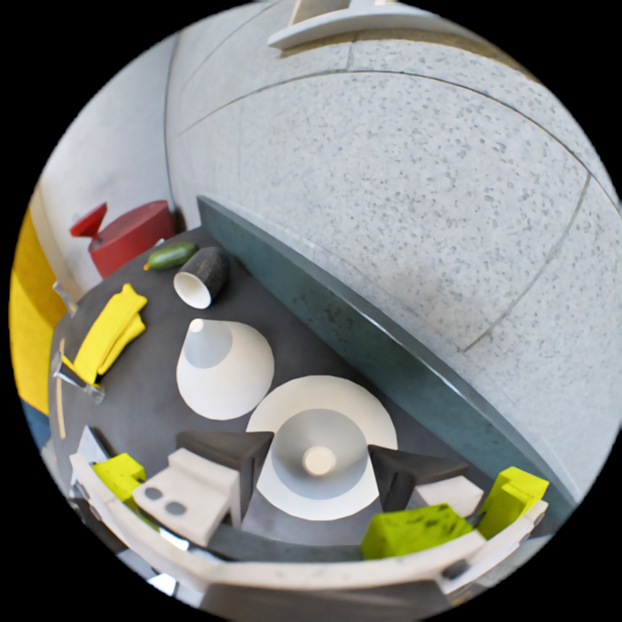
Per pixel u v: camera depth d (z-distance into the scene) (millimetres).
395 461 61
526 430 118
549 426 86
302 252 269
